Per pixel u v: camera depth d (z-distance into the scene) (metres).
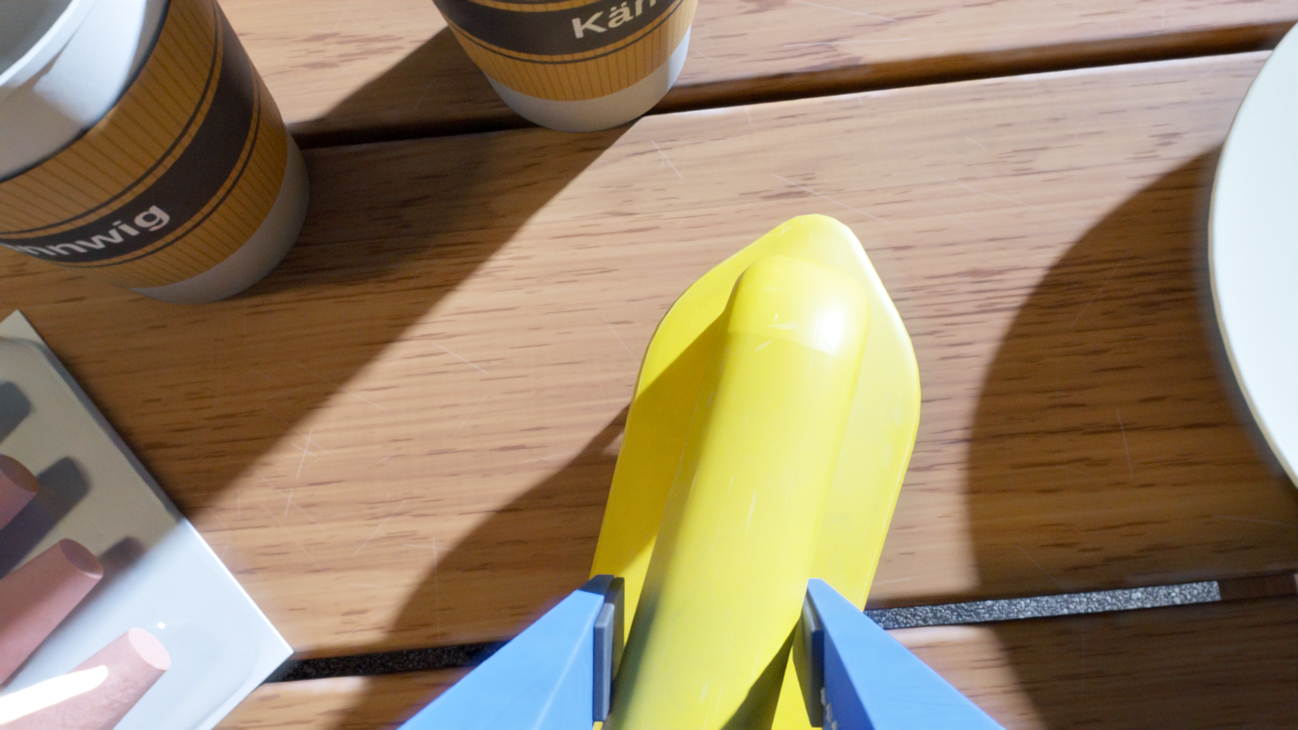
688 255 0.256
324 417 0.250
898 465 0.202
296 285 0.260
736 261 0.216
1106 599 0.940
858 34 0.270
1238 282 0.218
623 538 0.200
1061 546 0.231
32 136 0.165
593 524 0.238
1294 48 0.232
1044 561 0.230
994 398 0.241
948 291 0.249
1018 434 0.238
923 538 0.233
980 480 0.236
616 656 0.162
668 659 0.148
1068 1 0.269
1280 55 0.230
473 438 0.246
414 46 0.277
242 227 0.234
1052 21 0.268
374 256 0.261
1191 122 0.258
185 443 0.250
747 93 0.273
